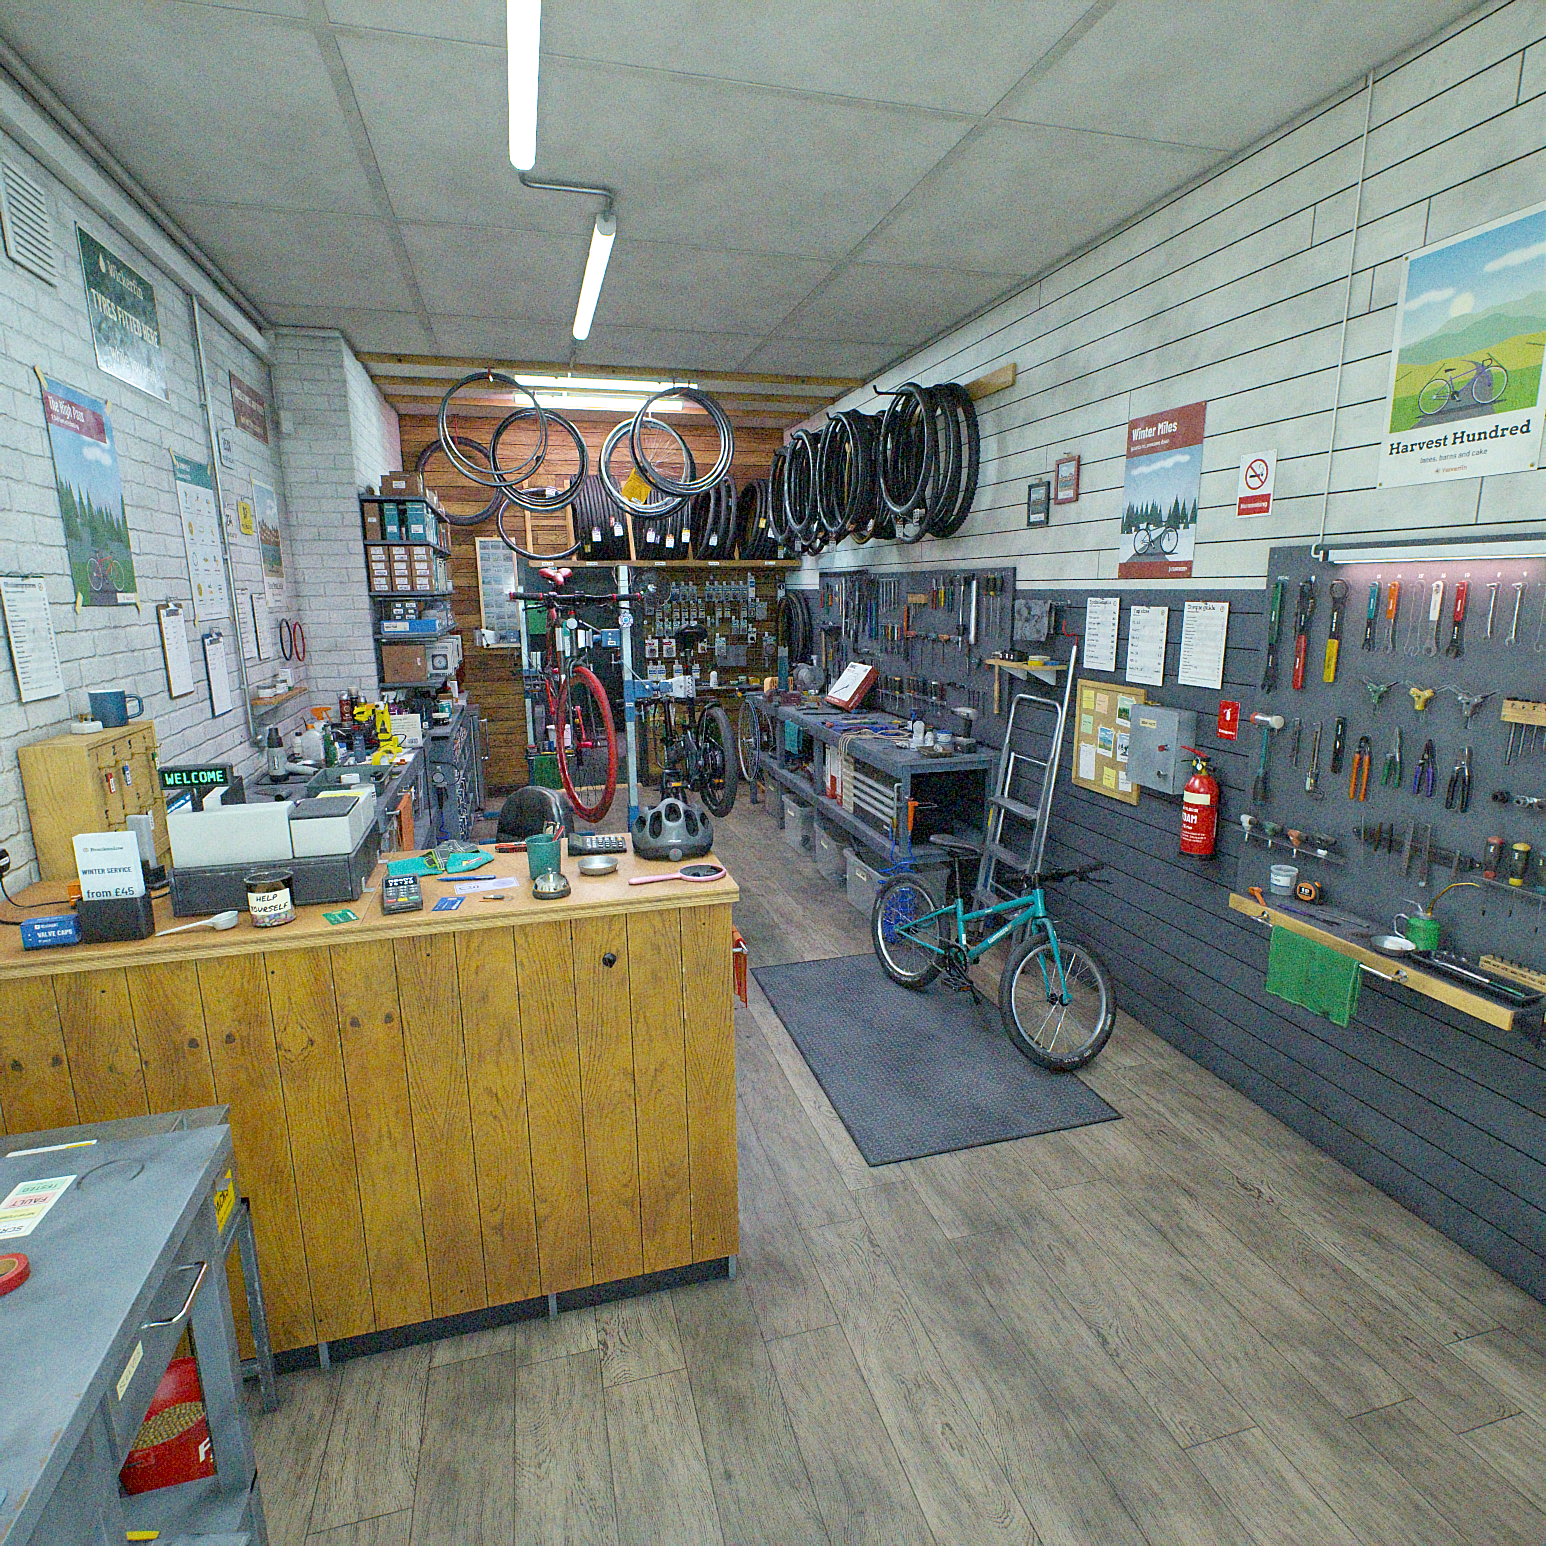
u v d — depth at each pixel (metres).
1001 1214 2.566
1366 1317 2.194
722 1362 2.086
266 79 2.419
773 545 7.398
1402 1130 2.563
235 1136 1.899
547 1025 2.040
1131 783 3.601
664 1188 2.204
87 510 2.571
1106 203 3.267
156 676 2.984
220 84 2.440
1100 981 3.412
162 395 3.195
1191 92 2.532
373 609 5.200
